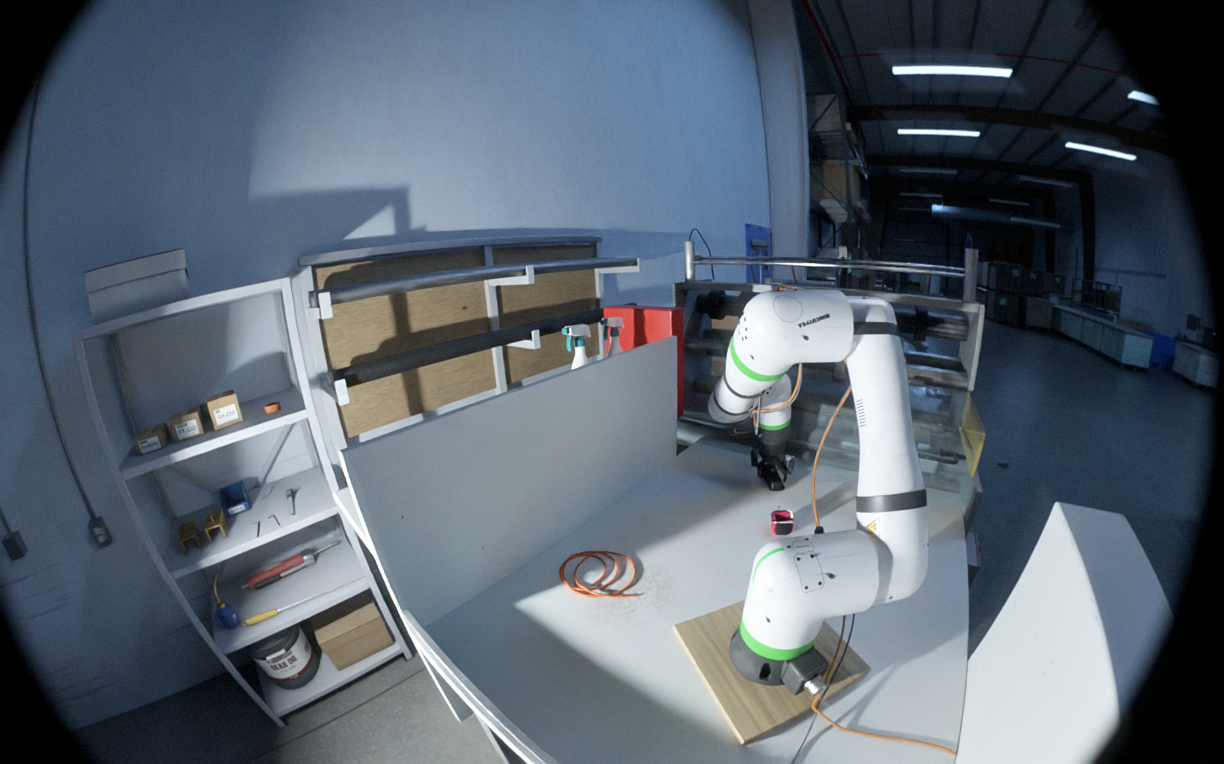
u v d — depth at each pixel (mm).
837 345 572
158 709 812
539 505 908
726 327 3635
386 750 1062
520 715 517
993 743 211
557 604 770
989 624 1178
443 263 1915
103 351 827
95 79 484
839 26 5786
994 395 3858
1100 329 4901
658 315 1283
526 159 2245
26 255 463
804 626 472
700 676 566
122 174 746
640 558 895
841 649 542
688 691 544
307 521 1184
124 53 540
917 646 502
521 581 840
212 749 778
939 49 5276
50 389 635
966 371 1107
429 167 1809
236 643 943
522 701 544
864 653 531
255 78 1052
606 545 951
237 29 892
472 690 502
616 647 653
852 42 6083
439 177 1863
